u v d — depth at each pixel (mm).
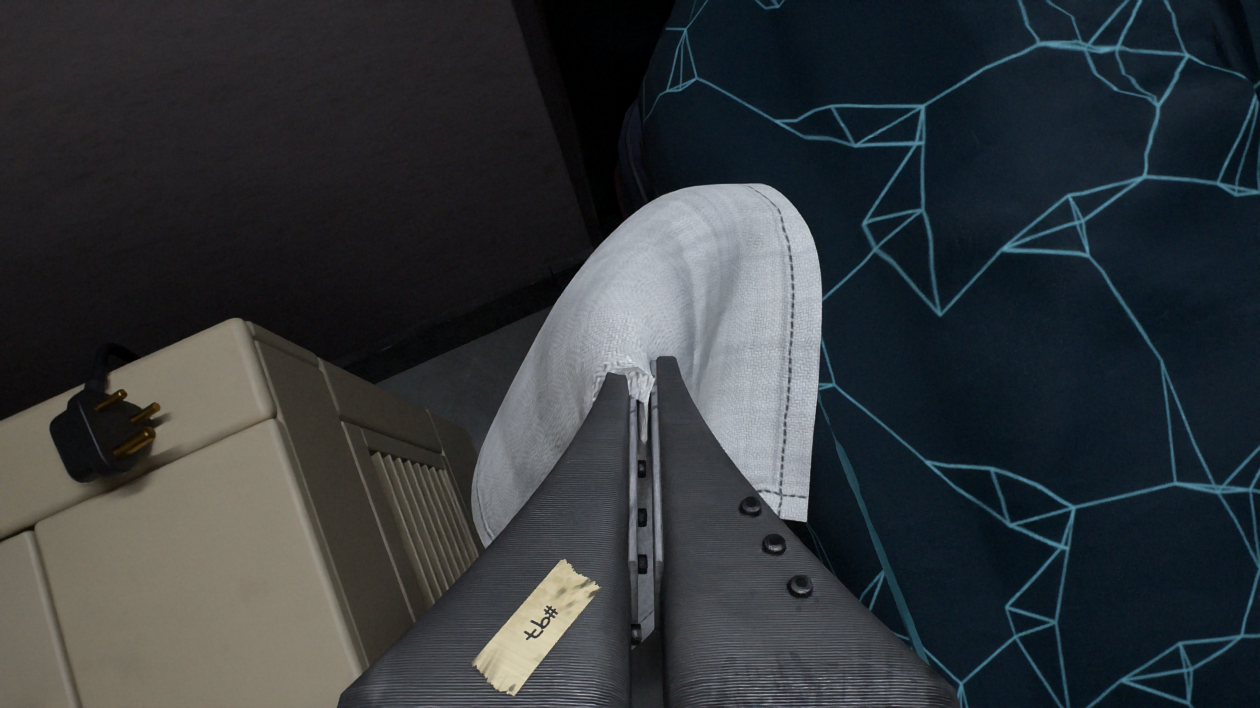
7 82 405
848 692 100
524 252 873
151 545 428
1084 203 216
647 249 202
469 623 109
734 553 118
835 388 258
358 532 486
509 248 847
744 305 257
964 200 228
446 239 769
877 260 252
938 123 237
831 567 278
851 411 255
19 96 416
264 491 431
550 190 766
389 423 645
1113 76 221
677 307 188
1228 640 224
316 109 524
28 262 540
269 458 435
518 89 598
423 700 100
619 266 193
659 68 309
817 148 267
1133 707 232
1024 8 226
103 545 429
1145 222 216
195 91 466
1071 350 221
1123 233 216
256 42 452
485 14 510
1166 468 226
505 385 1010
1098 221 216
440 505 689
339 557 444
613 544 120
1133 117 214
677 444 137
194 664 414
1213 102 211
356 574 457
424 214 708
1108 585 231
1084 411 226
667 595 115
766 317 261
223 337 451
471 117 605
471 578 115
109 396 410
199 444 440
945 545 248
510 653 104
